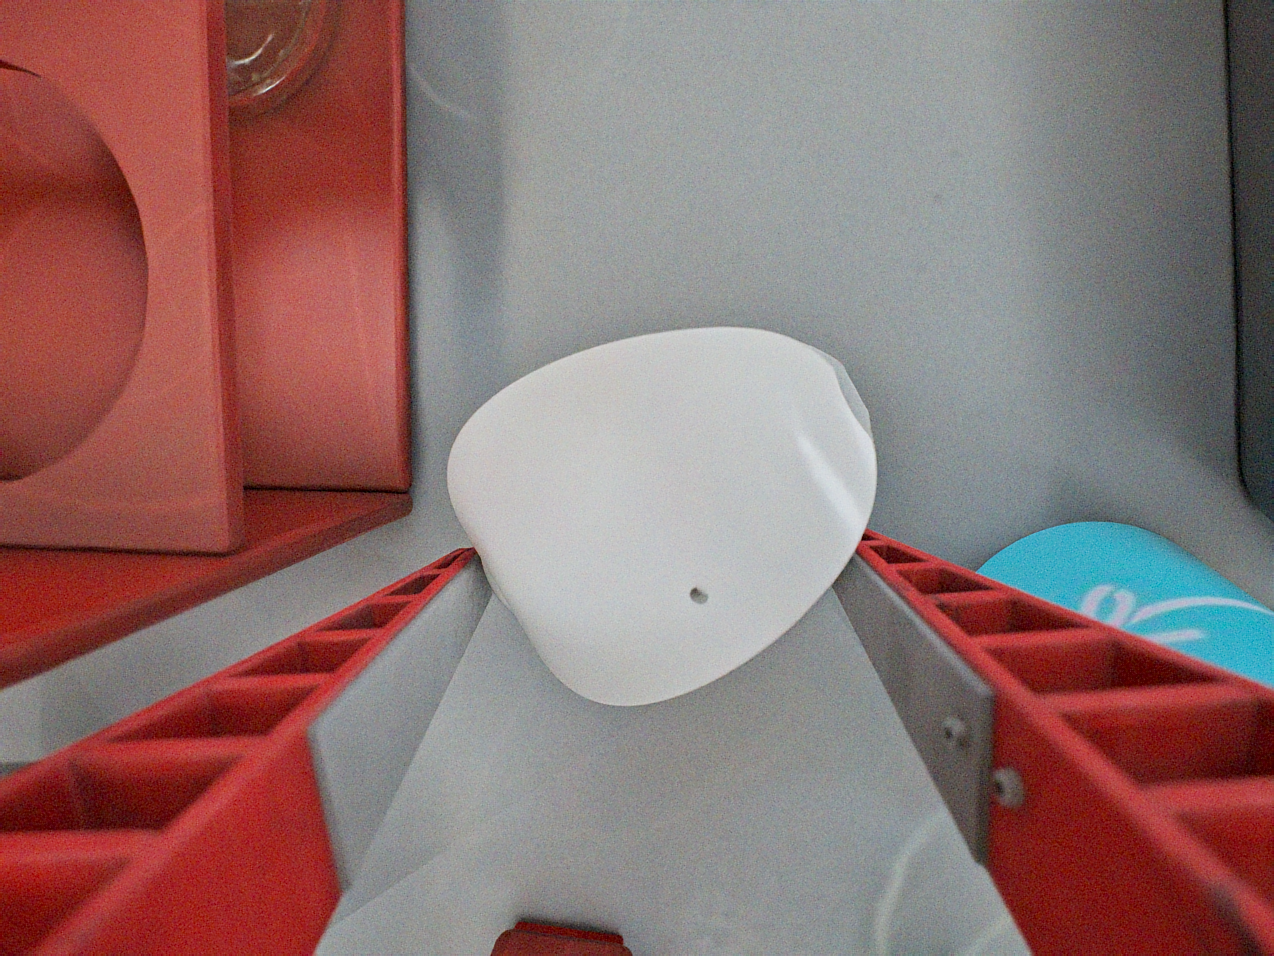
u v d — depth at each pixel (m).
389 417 0.143
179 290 0.085
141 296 0.144
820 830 0.151
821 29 0.133
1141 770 0.055
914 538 0.143
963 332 0.138
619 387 0.092
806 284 0.139
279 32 0.136
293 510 0.124
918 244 0.136
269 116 0.138
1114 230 0.133
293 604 0.155
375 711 0.075
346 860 0.066
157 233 0.084
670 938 0.157
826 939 0.154
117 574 0.080
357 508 0.127
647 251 0.140
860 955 0.154
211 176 0.084
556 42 0.137
